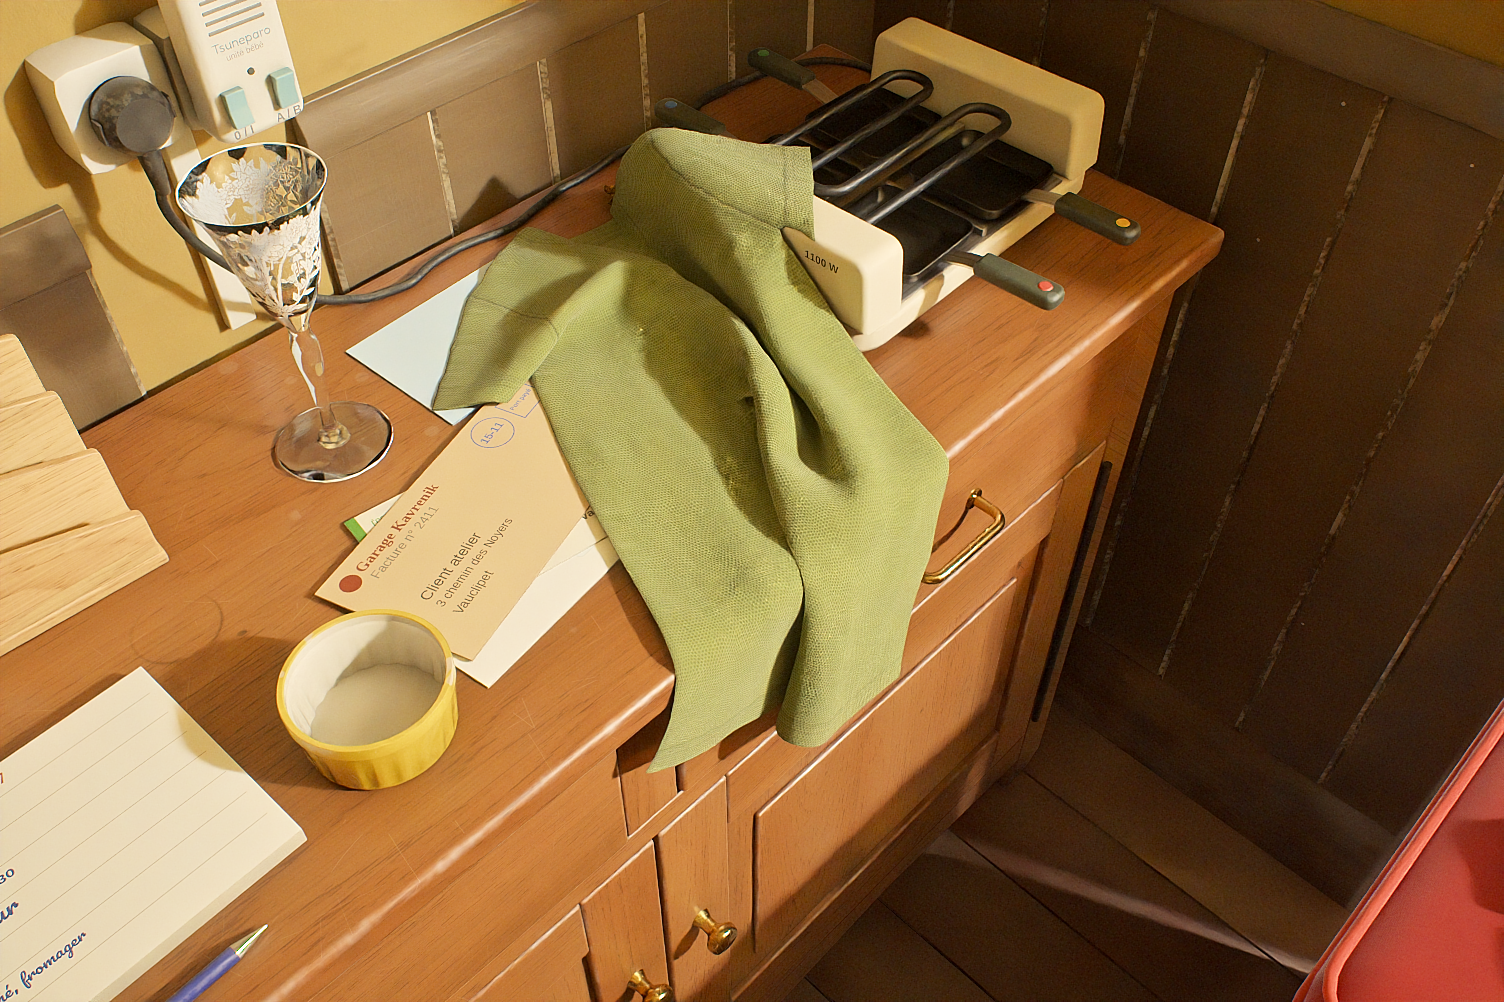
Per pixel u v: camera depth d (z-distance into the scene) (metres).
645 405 0.875
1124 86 1.127
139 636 0.754
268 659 0.743
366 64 0.912
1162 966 1.439
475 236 1.007
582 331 0.929
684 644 0.742
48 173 0.792
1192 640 1.436
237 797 0.670
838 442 0.820
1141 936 1.462
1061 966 1.439
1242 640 1.381
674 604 0.761
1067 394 1.005
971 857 1.528
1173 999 1.414
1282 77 1.021
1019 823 1.558
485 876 0.732
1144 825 1.556
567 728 0.711
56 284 0.815
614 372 0.902
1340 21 0.967
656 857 0.916
